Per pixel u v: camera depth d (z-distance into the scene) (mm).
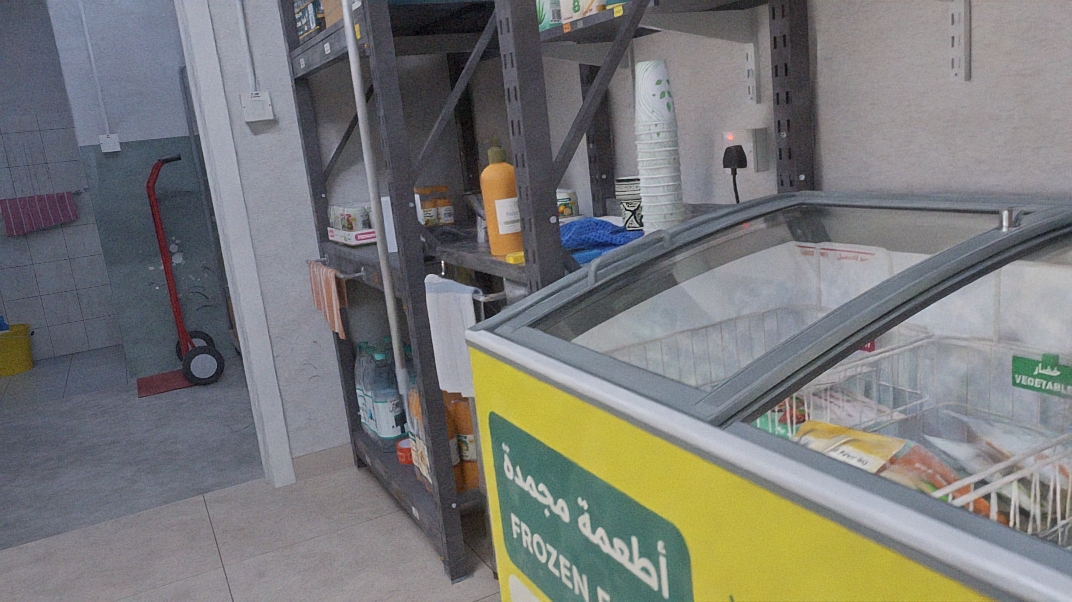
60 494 2908
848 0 1386
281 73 2596
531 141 1236
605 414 875
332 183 2716
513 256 1504
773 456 662
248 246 2607
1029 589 462
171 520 2592
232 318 4262
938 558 516
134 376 4430
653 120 1445
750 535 689
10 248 4998
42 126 4991
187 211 4444
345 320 2741
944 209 1138
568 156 1284
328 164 2676
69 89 4118
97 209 4244
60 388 4384
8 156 4931
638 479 838
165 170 4368
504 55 1240
